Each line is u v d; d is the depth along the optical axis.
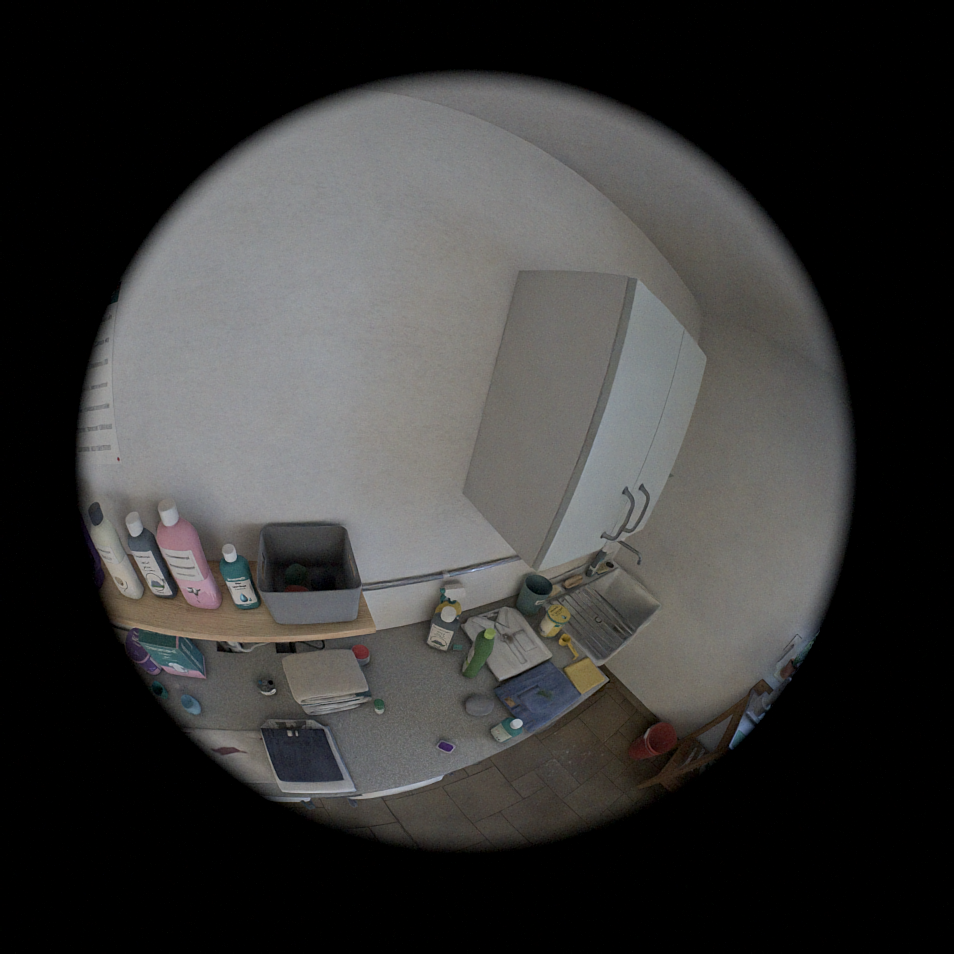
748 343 0.932
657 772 0.716
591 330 0.466
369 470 0.681
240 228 0.284
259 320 0.411
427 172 0.393
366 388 0.591
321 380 0.535
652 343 0.456
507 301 0.643
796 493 0.725
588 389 0.486
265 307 0.406
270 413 0.507
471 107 0.273
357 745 0.515
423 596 0.995
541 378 0.582
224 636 0.383
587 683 0.868
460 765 0.524
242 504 0.545
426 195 0.428
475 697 0.773
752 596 0.890
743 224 0.274
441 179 0.415
